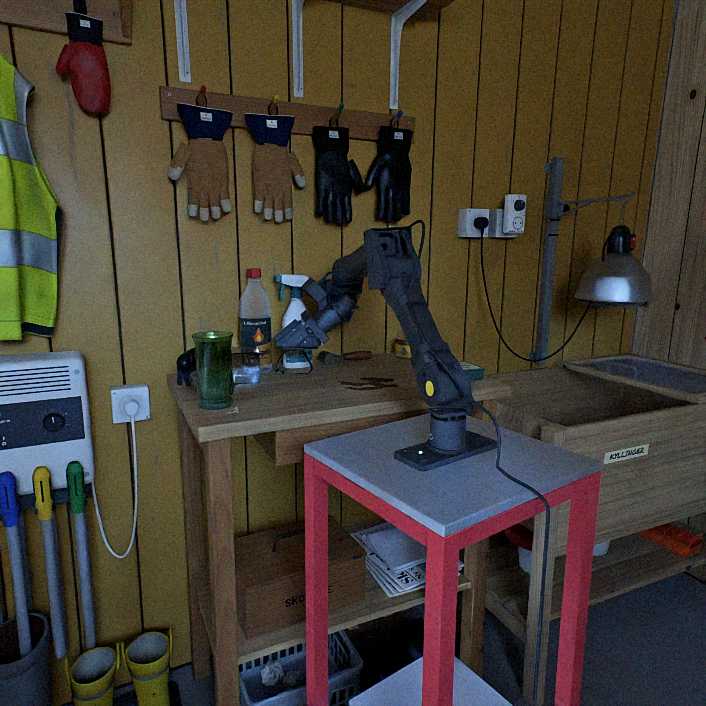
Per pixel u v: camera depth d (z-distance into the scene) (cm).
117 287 130.8
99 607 143.4
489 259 176.3
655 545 182.4
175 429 142.8
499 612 155.3
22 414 116.5
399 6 141.5
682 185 191.4
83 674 132.1
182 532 149.1
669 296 198.6
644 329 208.4
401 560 144.9
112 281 129.6
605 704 146.0
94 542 139.6
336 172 142.4
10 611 134.3
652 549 180.5
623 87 186.3
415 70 152.6
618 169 192.7
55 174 120.8
